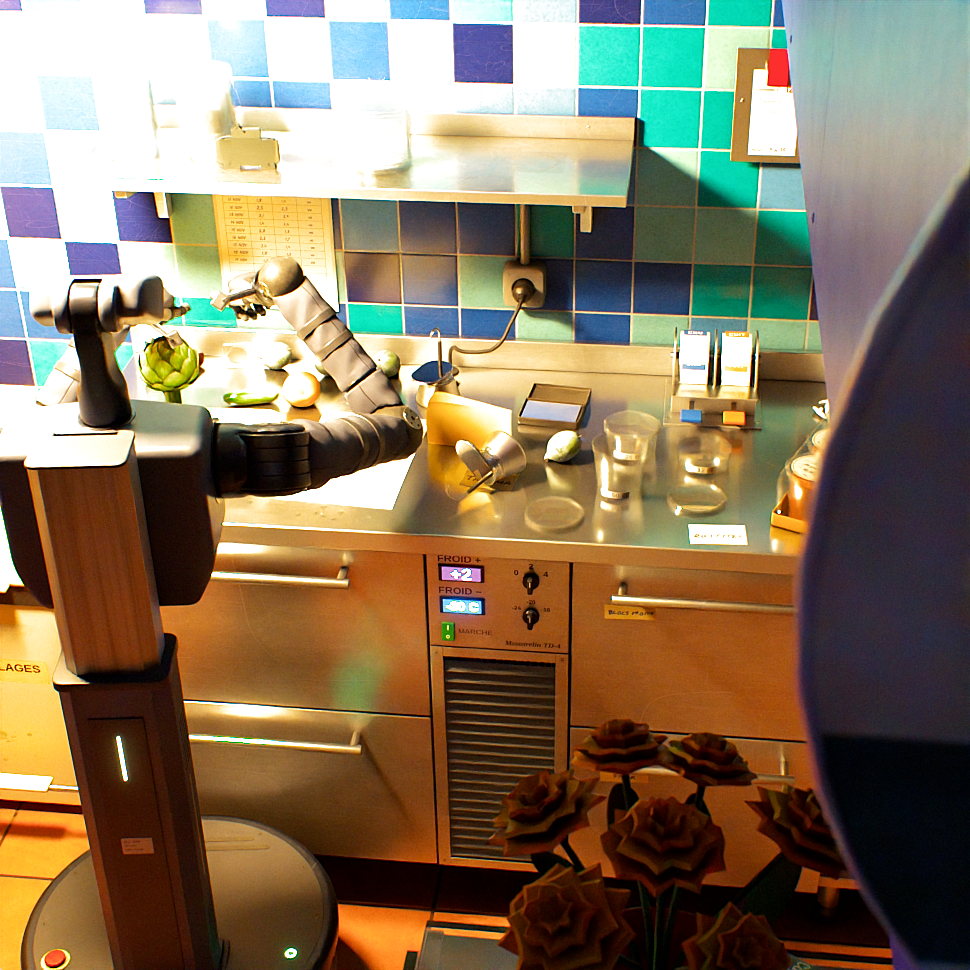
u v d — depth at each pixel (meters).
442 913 3.099
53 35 2.859
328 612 2.732
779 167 2.823
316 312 2.603
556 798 0.813
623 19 2.720
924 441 0.228
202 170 2.724
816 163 1.203
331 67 2.827
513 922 0.756
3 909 3.128
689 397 2.848
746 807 2.848
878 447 0.229
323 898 2.787
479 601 2.675
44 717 3.193
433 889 3.153
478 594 2.673
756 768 2.798
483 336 3.064
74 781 3.285
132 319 2.212
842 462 0.234
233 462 2.295
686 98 2.778
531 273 2.942
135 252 3.066
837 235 1.012
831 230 1.054
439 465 2.781
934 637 0.245
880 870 0.272
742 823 2.869
